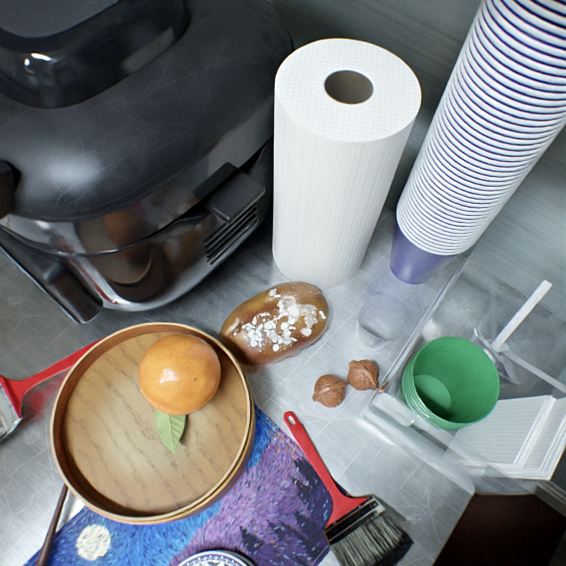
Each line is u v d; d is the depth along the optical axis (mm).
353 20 583
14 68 336
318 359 575
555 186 570
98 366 505
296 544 483
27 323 580
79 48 341
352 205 448
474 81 336
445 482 517
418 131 649
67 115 356
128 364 507
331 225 477
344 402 553
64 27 345
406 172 724
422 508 504
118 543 476
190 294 606
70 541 475
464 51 344
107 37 350
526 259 693
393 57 412
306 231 499
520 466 407
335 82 412
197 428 478
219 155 412
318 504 501
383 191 457
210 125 389
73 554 469
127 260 433
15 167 348
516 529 1267
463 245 500
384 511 483
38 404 537
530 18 274
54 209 355
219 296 607
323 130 369
